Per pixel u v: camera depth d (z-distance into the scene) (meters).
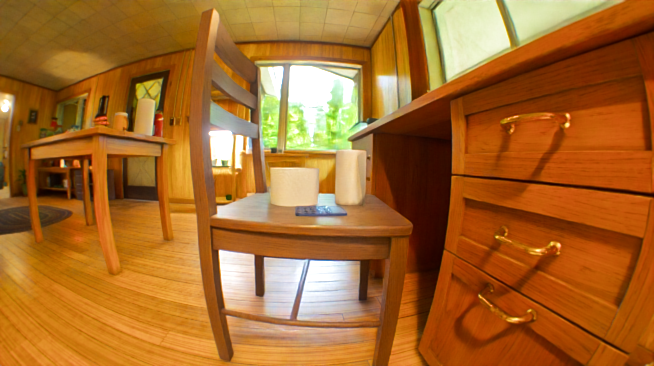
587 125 0.116
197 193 0.366
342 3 1.744
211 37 0.357
